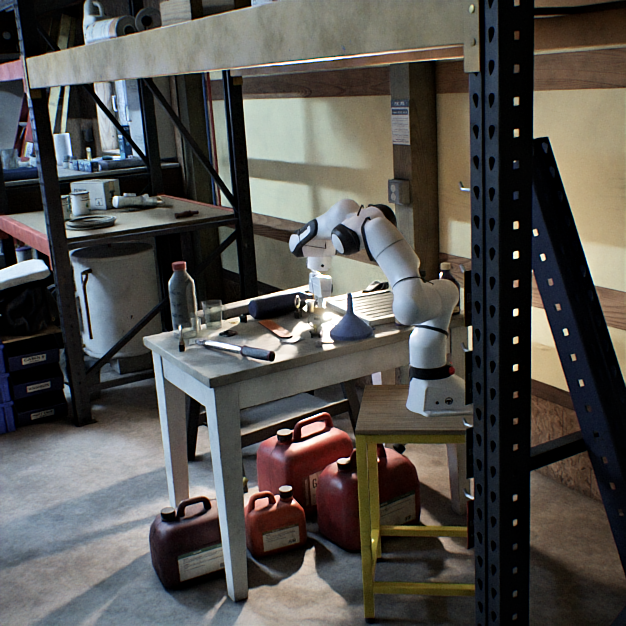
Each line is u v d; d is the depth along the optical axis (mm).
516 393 3623
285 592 2875
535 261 1691
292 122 4815
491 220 1511
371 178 4249
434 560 3006
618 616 1901
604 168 3002
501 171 1400
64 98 7317
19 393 4428
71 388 4424
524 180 1429
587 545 3036
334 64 3611
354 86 4216
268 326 3088
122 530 3351
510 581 1618
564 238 1664
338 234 2651
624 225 2974
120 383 4533
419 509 3224
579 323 1629
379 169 4175
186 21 2551
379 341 2897
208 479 3737
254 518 3054
